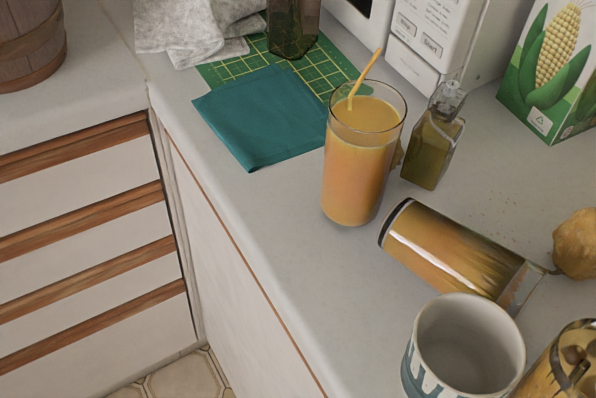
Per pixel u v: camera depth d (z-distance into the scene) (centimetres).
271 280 55.7
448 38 62.8
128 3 81.2
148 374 141.1
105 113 71.0
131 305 106.3
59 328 100.8
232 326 94.8
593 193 64.2
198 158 64.6
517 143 68.4
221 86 70.9
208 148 65.3
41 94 69.2
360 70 75.1
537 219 61.6
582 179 65.4
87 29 77.1
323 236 58.7
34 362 104.3
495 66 70.7
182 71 73.1
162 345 124.7
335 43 78.3
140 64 73.4
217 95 69.5
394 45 71.1
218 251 81.2
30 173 73.2
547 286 56.6
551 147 68.3
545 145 68.4
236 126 66.6
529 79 67.1
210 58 73.9
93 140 75.7
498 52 68.7
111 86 70.7
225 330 103.1
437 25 63.4
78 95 69.4
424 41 66.0
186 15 74.8
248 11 76.7
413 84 71.1
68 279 92.4
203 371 142.4
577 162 67.0
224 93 69.8
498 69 71.7
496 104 72.4
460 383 48.8
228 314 93.8
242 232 58.9
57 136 70.0
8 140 66.8
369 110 51.6
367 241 58.7
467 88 70.6
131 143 78.9
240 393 116.8
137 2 77.1
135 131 77.7
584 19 58.1
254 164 62.8
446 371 49.4
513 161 66.6
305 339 52.3
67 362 109.9
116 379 124.8
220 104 68.8
